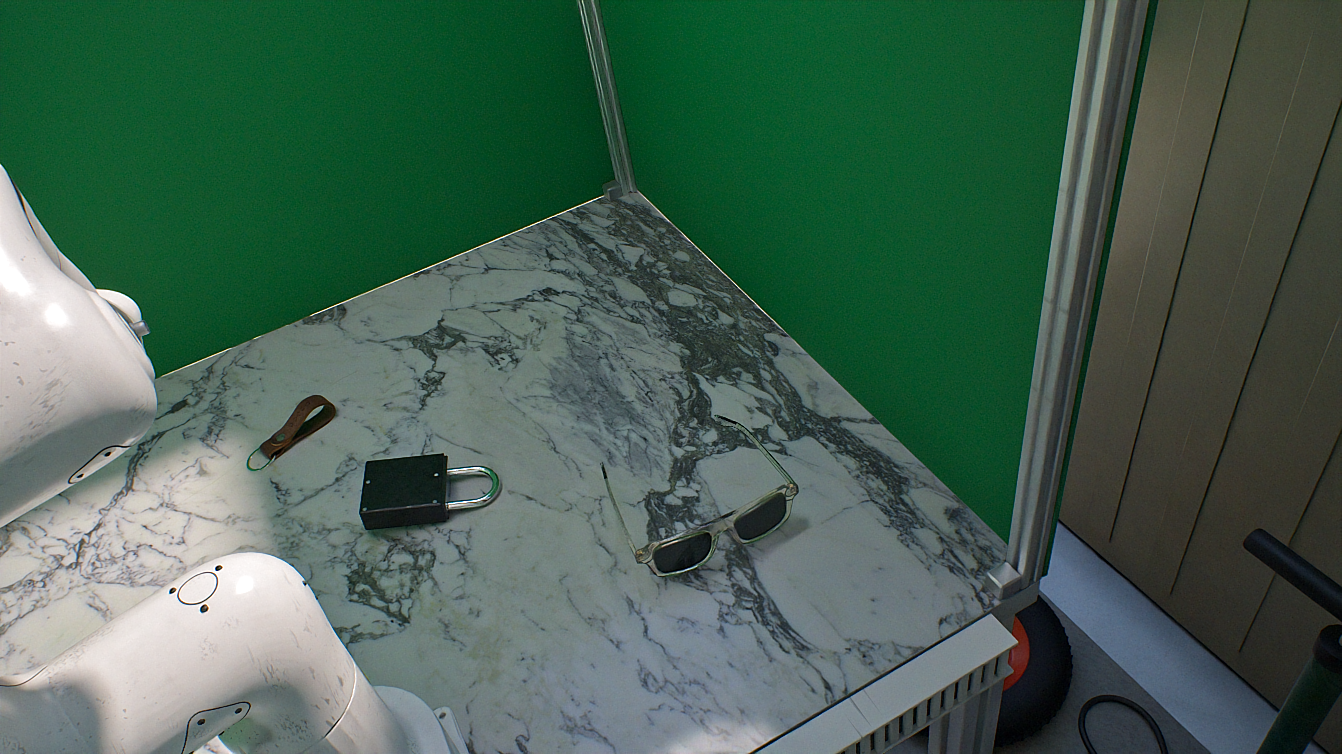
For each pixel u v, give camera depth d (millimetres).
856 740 672
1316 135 1002
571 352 1022
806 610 750
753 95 832
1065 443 635
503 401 982
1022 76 530
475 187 1151
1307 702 1023
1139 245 1287
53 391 334
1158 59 1136
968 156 602
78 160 939
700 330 1016
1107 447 1524
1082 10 474
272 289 1105
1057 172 537
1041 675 1492
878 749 701
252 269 1081
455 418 974
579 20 1095
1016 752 1487
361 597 826
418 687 753
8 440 329
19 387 329
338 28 981
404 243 1149
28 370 330
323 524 895
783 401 921
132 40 903
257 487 945
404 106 1057
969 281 659
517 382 1000
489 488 897
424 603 811
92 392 343
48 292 343
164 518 933
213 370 1096
